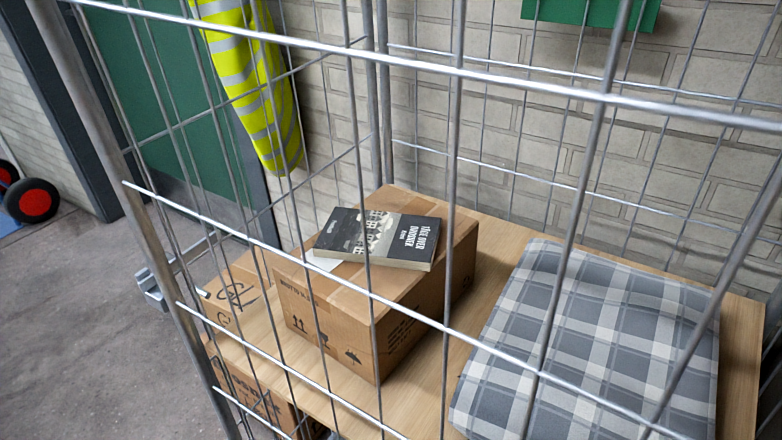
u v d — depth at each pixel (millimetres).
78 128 2355
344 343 706
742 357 734
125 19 1998
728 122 204
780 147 758
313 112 1295
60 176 2680
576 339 682
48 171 2745
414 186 1232
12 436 1686
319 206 1503
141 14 391
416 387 715
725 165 813
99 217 2648
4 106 2575
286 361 763
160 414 1720
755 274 880
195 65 1900
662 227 928
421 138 1137
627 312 701
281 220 1668
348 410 691
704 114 208
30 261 2422
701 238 898
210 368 865
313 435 1588
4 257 2456
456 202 1182
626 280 733
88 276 2313
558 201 1023
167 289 702
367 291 425
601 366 643
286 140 1276
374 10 1027
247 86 1129
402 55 1047
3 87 2439
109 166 577
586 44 832
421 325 762
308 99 1280
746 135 774
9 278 2329
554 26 845
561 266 292
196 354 792
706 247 902
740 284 904
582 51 841
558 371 633
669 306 687
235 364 764
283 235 1713
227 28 346
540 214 1065
